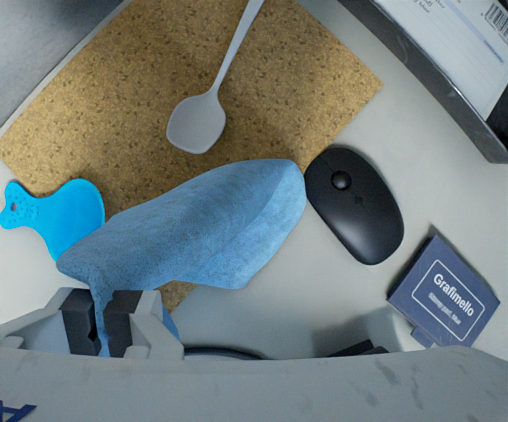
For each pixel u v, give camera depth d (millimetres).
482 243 343
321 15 329
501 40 338
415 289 323
